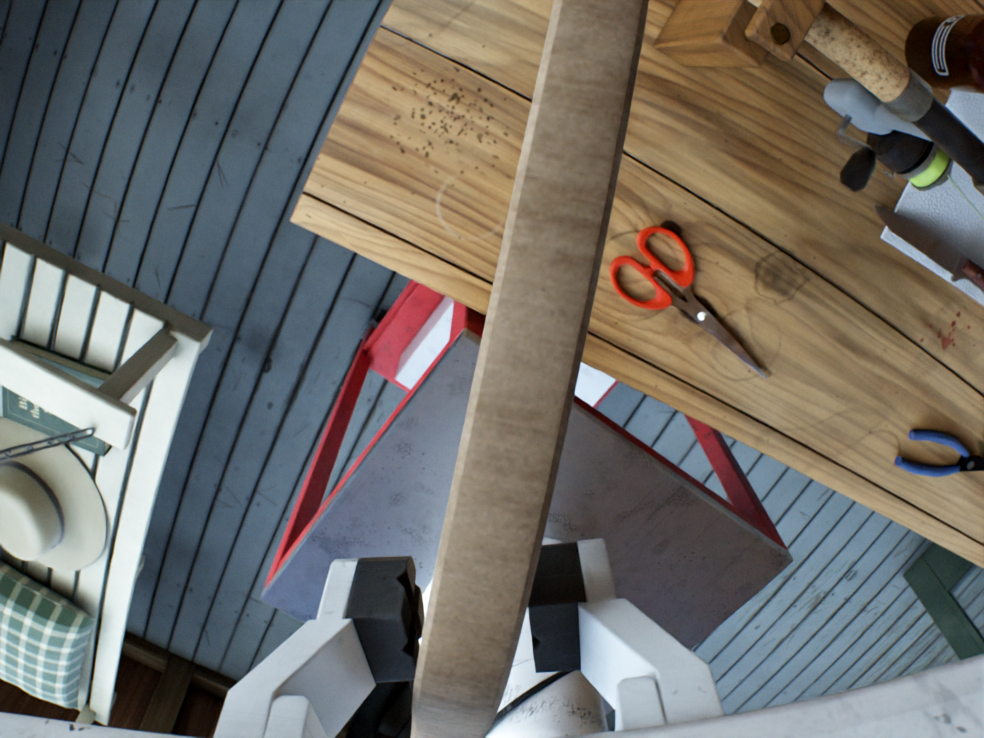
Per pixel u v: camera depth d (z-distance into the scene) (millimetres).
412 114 511
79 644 1179
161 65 1188
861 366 610
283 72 1211
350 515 628
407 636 109
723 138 521
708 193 541
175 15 1147
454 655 93
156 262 1363
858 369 612
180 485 1607
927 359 609
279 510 1640
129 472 1592
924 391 624
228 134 1257
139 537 1133
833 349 602
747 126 517
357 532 636
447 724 104
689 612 691
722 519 638
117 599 1203
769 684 1979
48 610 1139
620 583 670
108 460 1069
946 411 635
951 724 64
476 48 490
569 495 621
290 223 1339
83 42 1152
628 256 559
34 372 733
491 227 551
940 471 655
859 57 323
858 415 634
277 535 1673
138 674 1804
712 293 578
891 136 425
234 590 1759
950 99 497
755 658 1918
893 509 687
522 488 91
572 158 91
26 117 1208
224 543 1686
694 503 629
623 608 102
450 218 547
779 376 613
